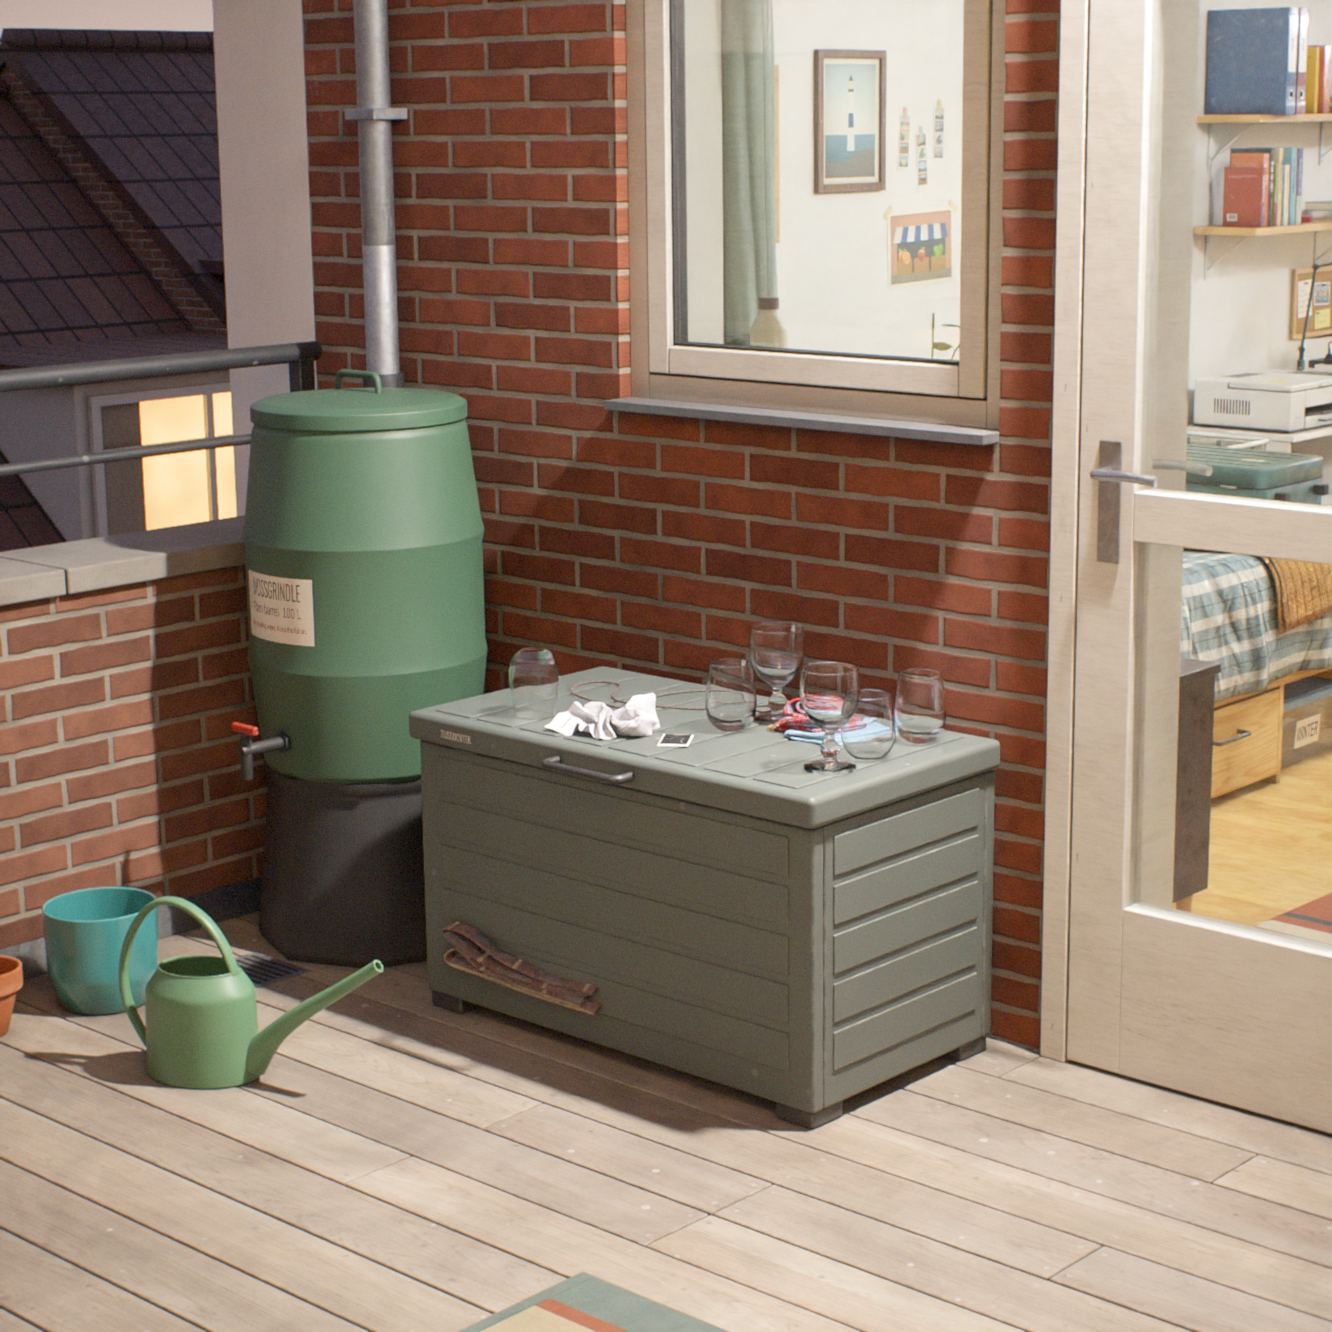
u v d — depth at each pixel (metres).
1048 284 4.176
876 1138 4.077
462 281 5.119
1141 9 3.954
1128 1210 3.798
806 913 4.034
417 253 5.195
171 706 5.059
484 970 4.548
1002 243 4.224
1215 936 4.138
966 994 4.367
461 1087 4.313
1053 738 4.293
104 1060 4.455
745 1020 4.164
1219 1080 4.178
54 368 4.945
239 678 5.176
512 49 4.918
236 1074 4.320
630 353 4.880
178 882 5.131
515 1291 3.561
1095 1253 3.656
